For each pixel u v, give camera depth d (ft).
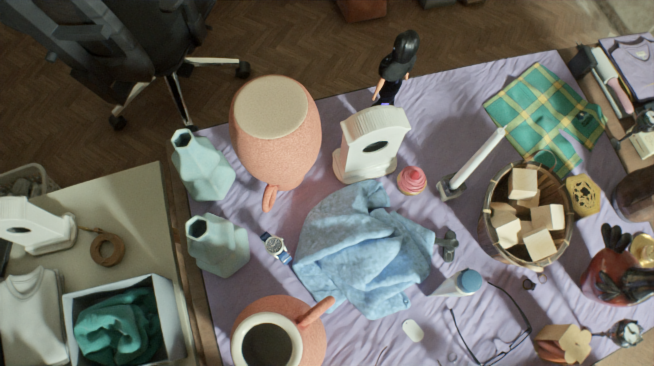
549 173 2.536
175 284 2.512
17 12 2.595
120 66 3.838
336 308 2.480
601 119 3.054
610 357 4.516
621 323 2.000
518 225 2.349
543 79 3.192
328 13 6.615
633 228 2.701
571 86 3.196
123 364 2.163
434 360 2.359
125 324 2.091
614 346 2.359
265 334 2.385
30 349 2.179
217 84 6.017
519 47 6.467
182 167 2.201
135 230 2.642
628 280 2.040
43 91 5.975
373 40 6.401
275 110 1.963
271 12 6.607
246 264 2.575
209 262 2.060
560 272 2.575
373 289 2.436
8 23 3.088
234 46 6.309
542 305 2.488
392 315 2.468
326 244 2.460
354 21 6.497
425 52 6.335
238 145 2.027
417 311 2.478
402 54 2.185
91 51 3.585
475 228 2.695
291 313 1.812
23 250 2.547
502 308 2.484
